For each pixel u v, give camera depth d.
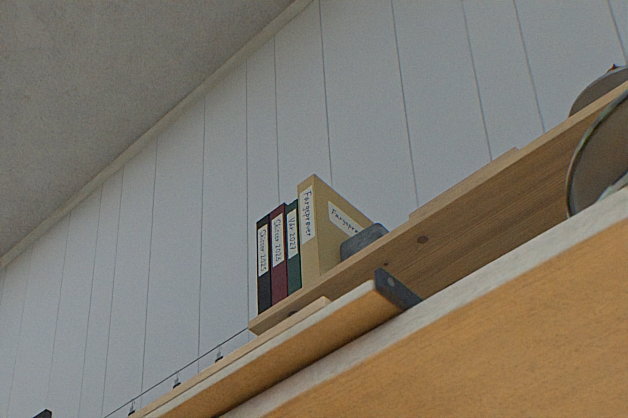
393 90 2.249
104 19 2.776
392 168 2.135
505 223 1.670
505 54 2.023
